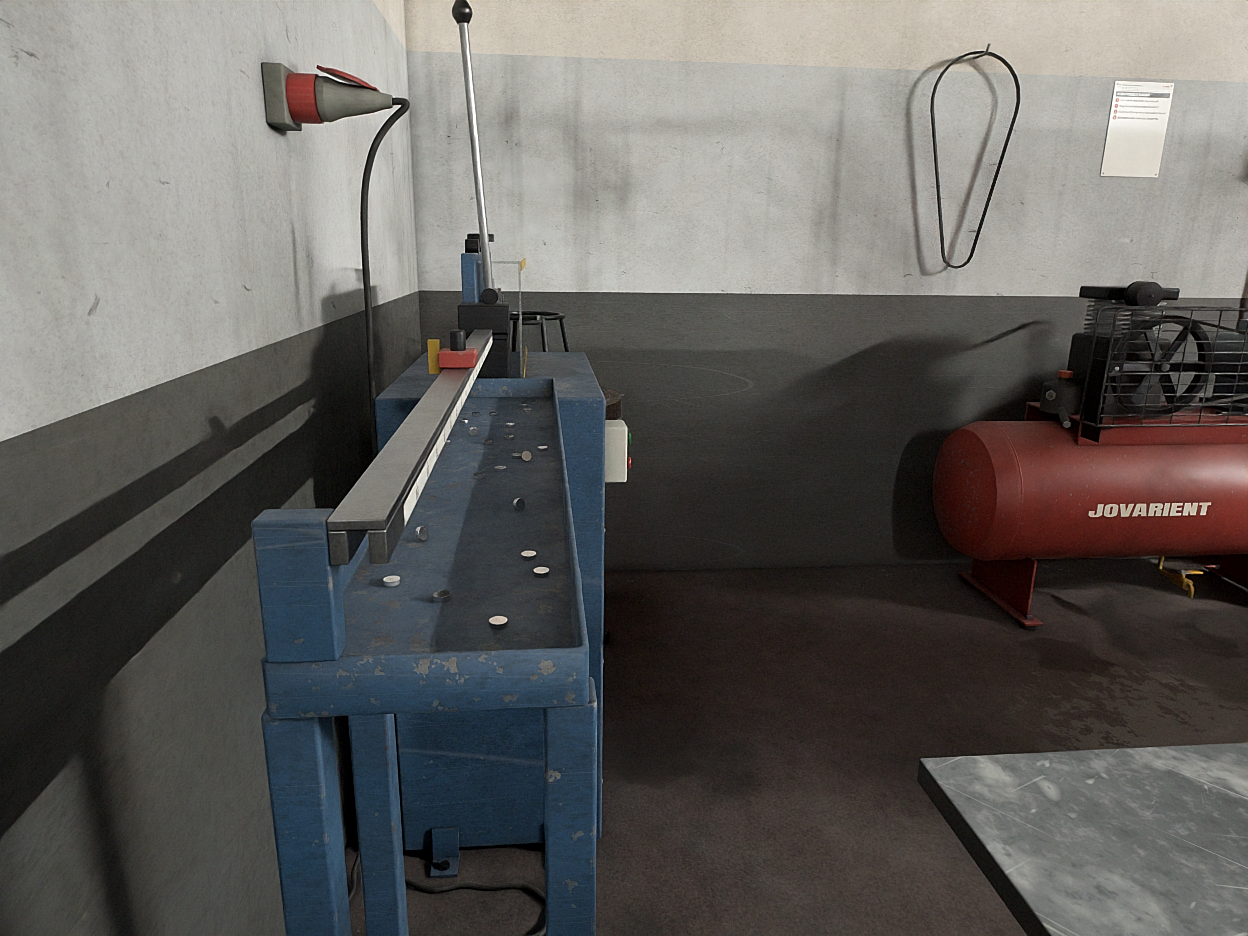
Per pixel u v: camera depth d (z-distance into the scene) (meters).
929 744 1.947
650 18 2.493
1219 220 2.836
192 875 0.899
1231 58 2.694
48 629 0.642
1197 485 2.454
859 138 2.646
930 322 2.831
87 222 0.705
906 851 1.598
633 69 2.526
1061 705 2.124
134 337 0.784
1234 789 0.350
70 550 0.673
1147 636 2.516
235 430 1.041
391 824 0.649
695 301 2.733
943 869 1.553
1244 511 2.481
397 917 0.673
